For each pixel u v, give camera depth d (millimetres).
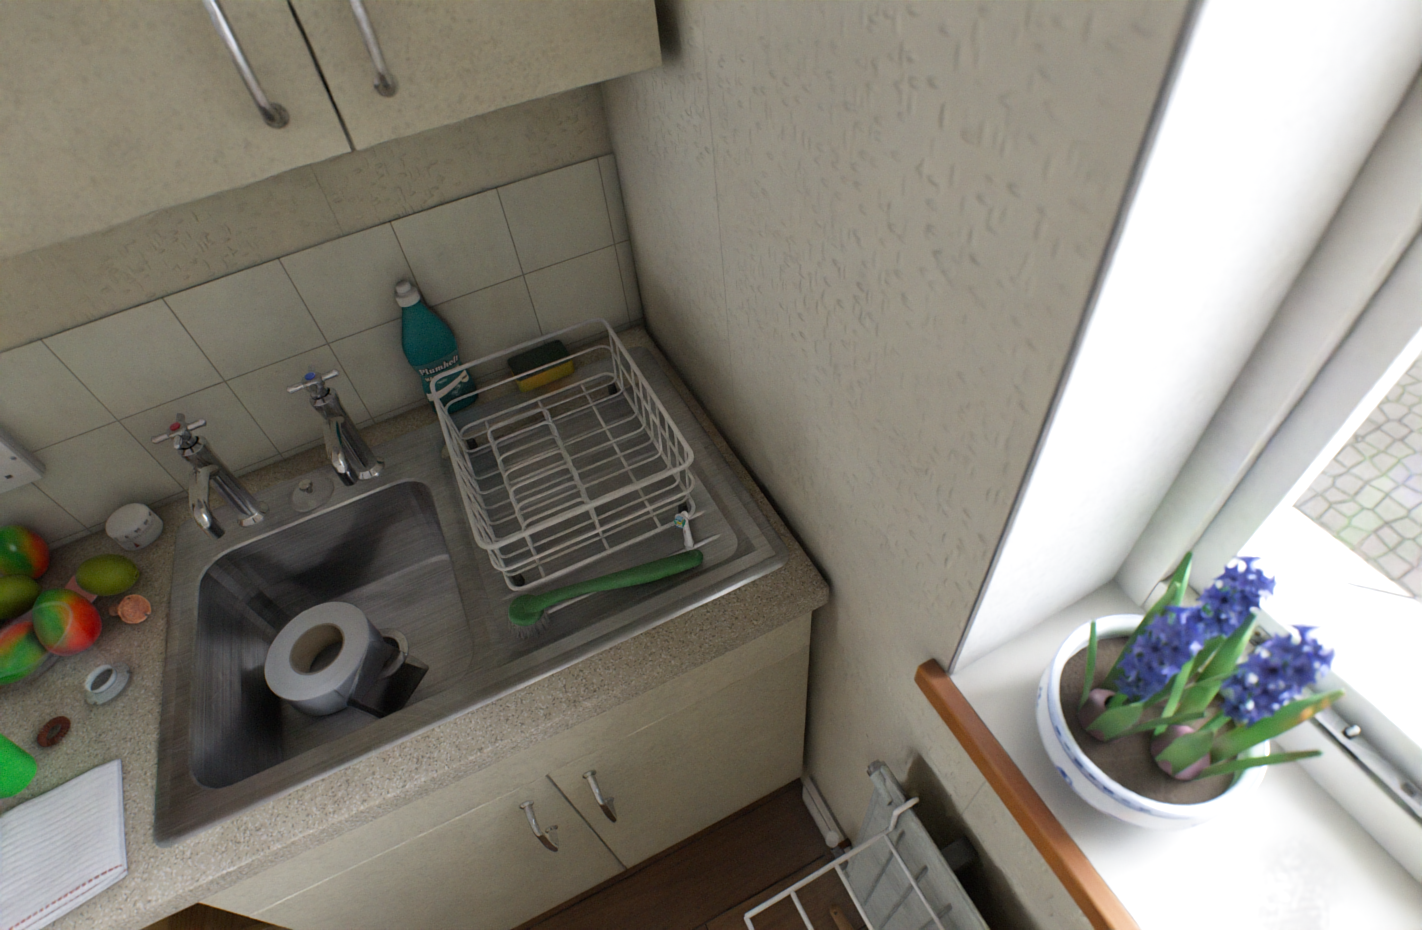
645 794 1081
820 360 638
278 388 980
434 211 921
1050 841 531
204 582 916
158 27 463
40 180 486
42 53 442
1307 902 482
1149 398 429
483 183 933
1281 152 314
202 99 502
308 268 893
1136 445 472
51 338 800
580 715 761
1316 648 363
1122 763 505
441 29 546
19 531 896
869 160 450
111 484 952
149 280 817
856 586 771
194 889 651
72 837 676
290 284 895
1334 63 286
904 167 420
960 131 365
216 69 495
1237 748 469
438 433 1061
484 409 1088
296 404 1010
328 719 939
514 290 1055
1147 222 301
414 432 1065
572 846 1096
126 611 850
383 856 833
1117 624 564
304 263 886
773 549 865
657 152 820
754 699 1016
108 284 798
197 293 847
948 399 475
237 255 846
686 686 886
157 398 907
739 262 723
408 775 710
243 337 910
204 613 887
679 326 1025
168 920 963
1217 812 457
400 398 1086
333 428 881
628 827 1151
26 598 856
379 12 519
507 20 563
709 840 1457
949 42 345
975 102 347
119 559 884
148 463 959
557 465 998
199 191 541
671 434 1023
